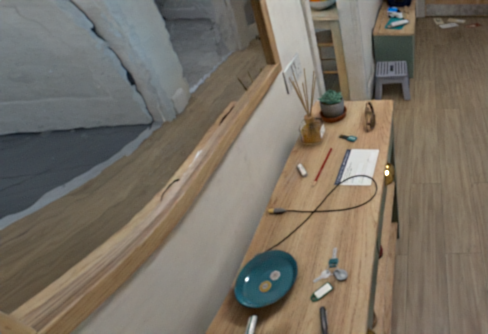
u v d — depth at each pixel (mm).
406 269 1611
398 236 1739
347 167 1056
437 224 1824
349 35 2358
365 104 1345
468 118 2614
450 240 1745
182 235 628
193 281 663
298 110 1253
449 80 3098
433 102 2793
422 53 3564
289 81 1147
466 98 2849
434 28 4151
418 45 3730
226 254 764
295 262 761
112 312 543
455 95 2886
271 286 732
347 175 1028
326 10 2485
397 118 2604
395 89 2956
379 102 1358
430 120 2587
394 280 1563
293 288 737
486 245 1723
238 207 827
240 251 825
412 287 1536
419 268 1616
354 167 1056
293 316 687
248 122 893
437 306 1464
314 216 905
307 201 946
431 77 3140
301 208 926
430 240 1744
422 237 1758
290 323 676
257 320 682
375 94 2759
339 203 942
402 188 2029
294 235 854
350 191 978
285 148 1133
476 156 2264
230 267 779
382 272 1187
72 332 514
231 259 784
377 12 3373
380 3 3616
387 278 1443
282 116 1112
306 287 741
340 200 951
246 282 733
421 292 1517
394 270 1605
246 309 699
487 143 2375
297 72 1217
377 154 1105
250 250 811
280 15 1103
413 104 2765
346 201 949
